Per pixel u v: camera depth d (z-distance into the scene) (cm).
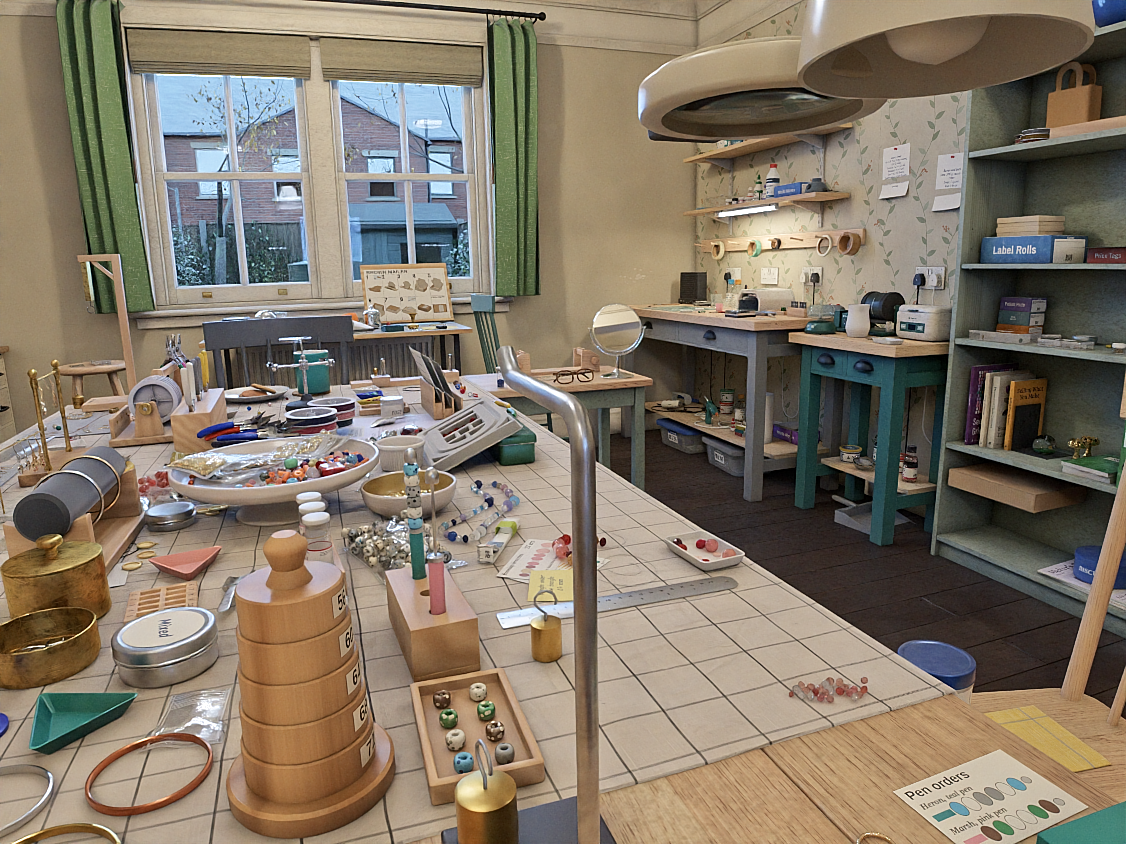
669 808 38.2
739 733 44.1
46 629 55.8
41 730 43.8
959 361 241.9
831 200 332.0
